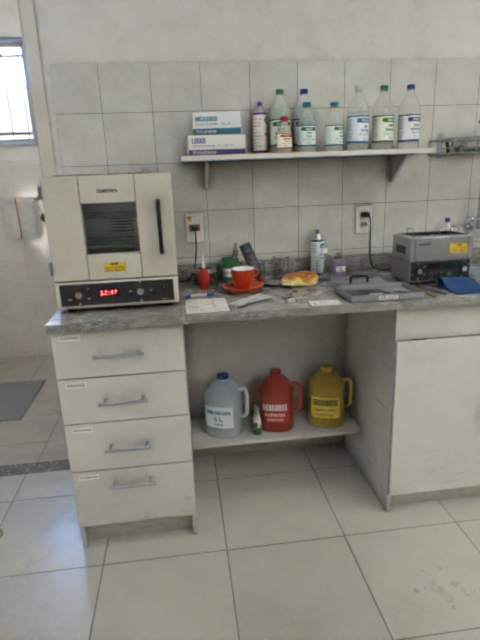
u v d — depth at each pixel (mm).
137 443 1790
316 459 2427
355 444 2363
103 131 2016
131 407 1749
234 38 1992
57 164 2037
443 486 2012
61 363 1675
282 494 2173
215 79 2015
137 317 1664
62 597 1680
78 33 1919
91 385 1709
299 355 2405
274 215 2195
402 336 1826
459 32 2093
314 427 2292
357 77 2081
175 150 2070
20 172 3633
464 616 1552
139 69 1971
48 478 2355
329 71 2061
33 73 1928
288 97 2069
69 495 2222
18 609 1639
